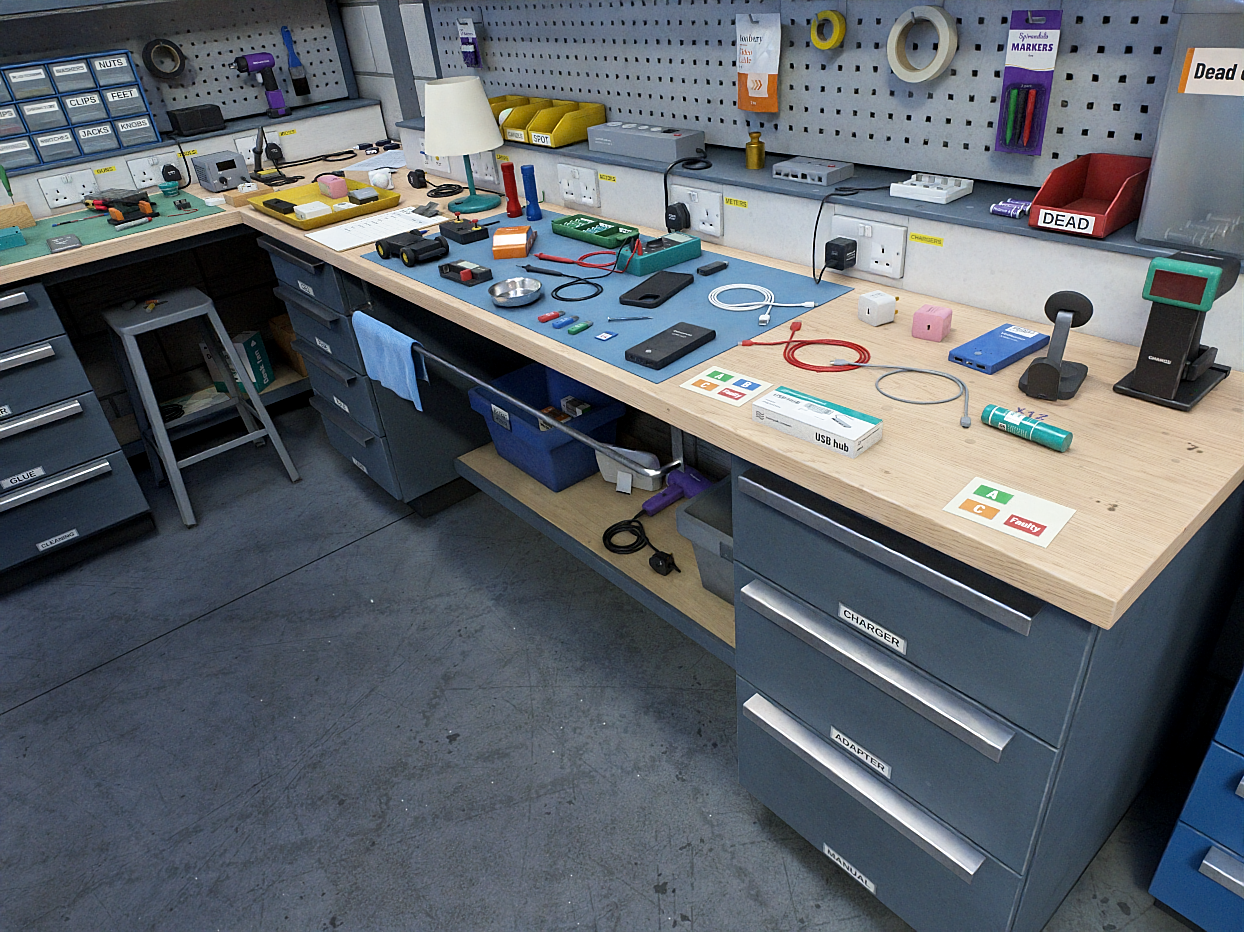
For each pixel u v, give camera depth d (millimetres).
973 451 984
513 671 1981
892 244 1396
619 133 1862
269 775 1786
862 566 1048
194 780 1793
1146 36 1154
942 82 1398
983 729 972
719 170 1683
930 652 1017
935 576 915
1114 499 882
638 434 2643
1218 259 963
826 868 1499
